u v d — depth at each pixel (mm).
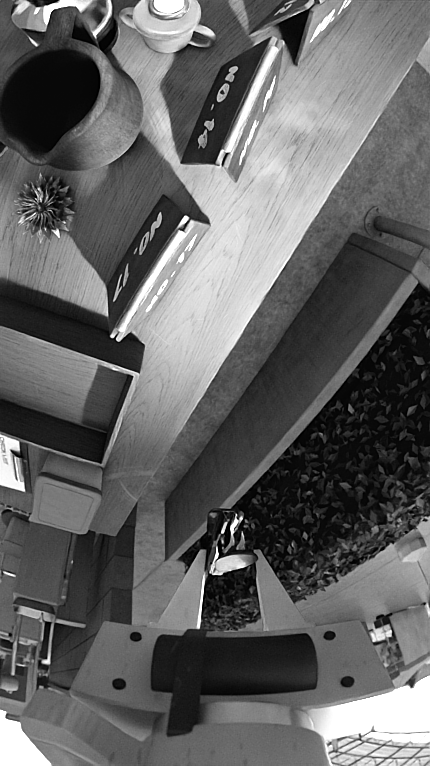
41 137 238
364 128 307
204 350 497
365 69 249
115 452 612
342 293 1001
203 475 1517
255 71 182
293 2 153
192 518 1453
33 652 1597
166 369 510
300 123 307
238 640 109
